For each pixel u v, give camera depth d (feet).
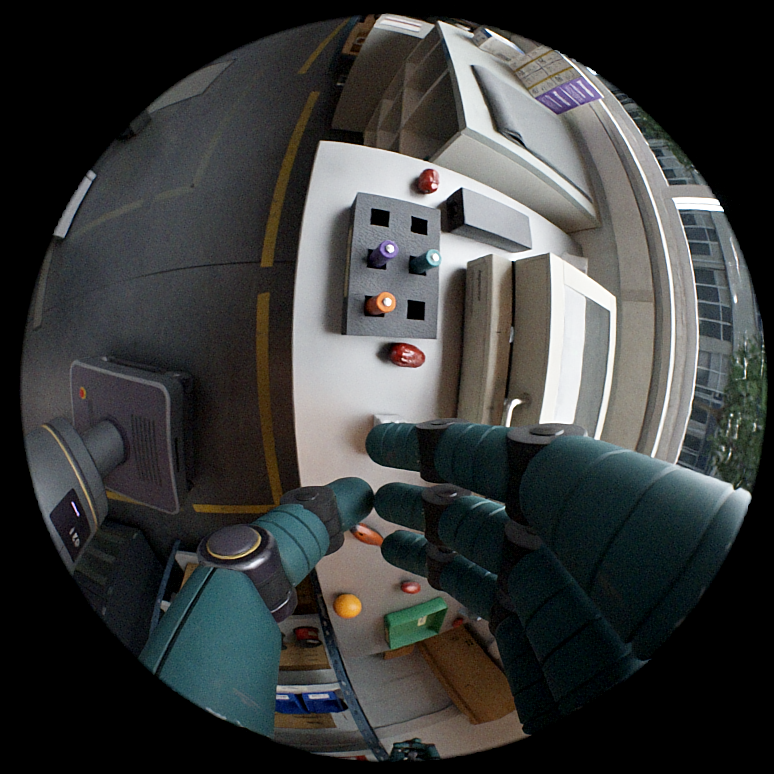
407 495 0.414
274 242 2.753
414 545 0.422
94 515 0.701
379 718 1.128
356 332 0.795
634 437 1.062
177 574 2.831
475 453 0.277
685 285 0.706
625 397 1.146
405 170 0.817
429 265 0.724
